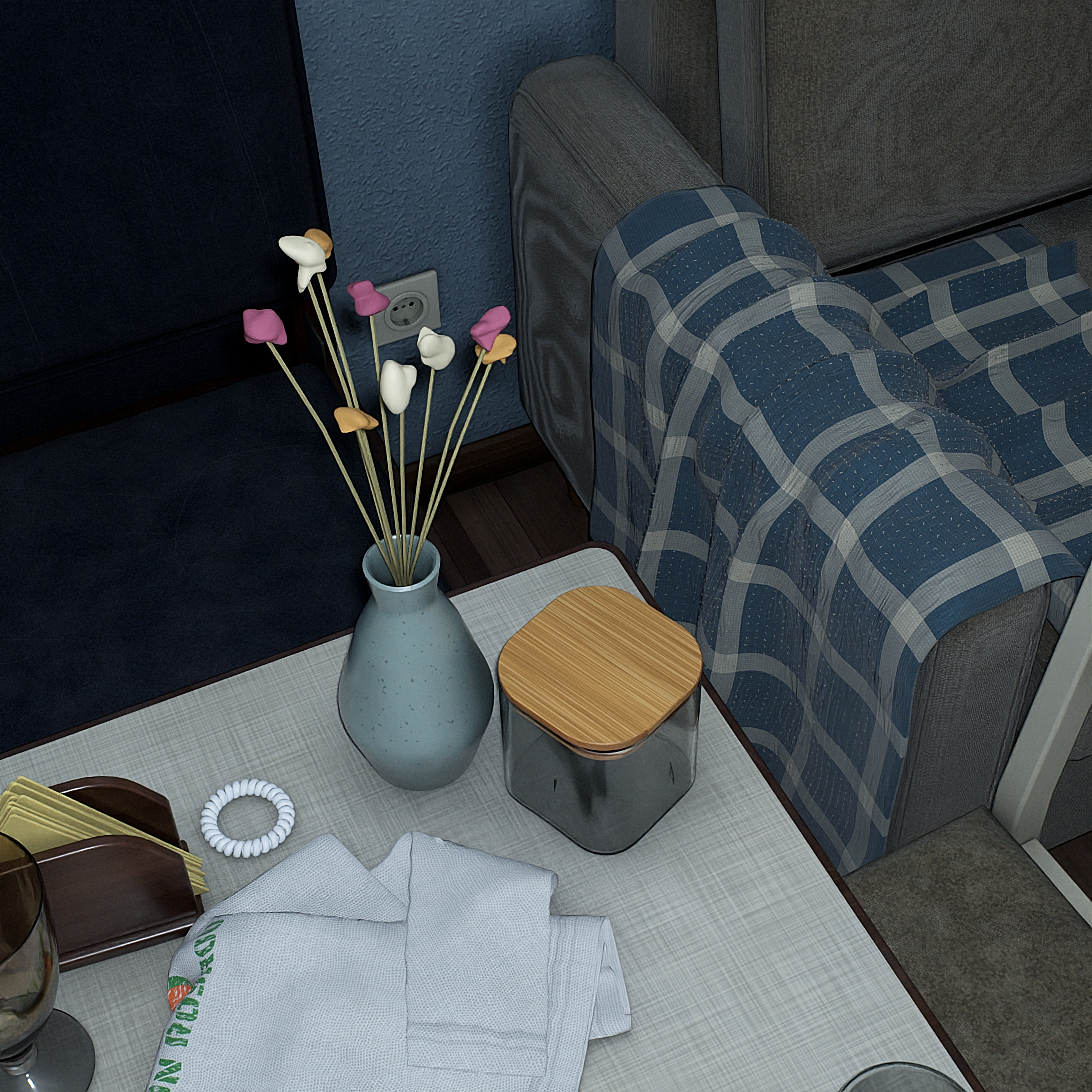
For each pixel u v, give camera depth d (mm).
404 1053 1003
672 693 1046
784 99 1747
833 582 1519
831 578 1520
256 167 1736
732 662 1683
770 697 1714
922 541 1452
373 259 2050
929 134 1831
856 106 1769
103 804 1039
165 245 1744
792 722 1711
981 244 1940
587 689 1049
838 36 1716
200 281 1787
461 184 2032
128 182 1688
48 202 1669
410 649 1047
